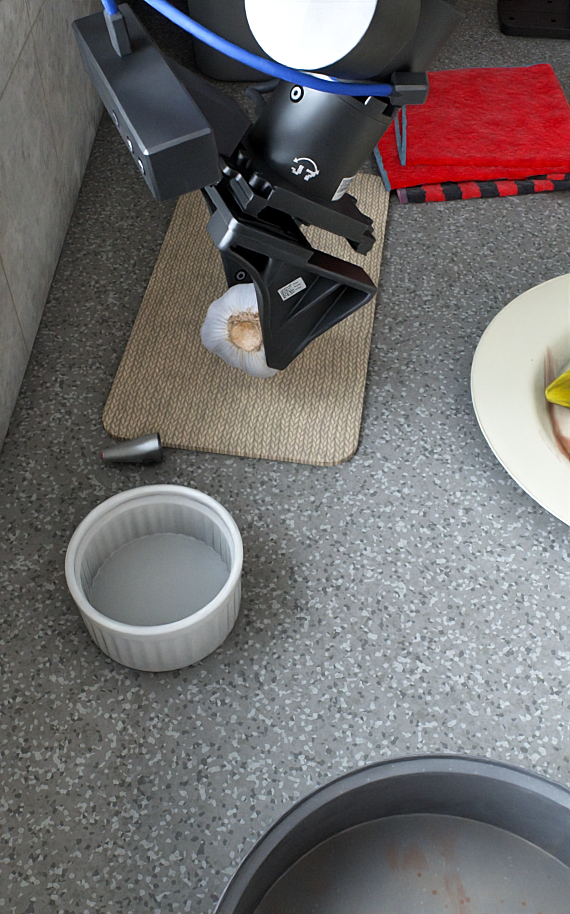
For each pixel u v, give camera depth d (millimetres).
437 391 599
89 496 547
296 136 442
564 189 730
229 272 548
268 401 589
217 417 580
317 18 359
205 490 549
